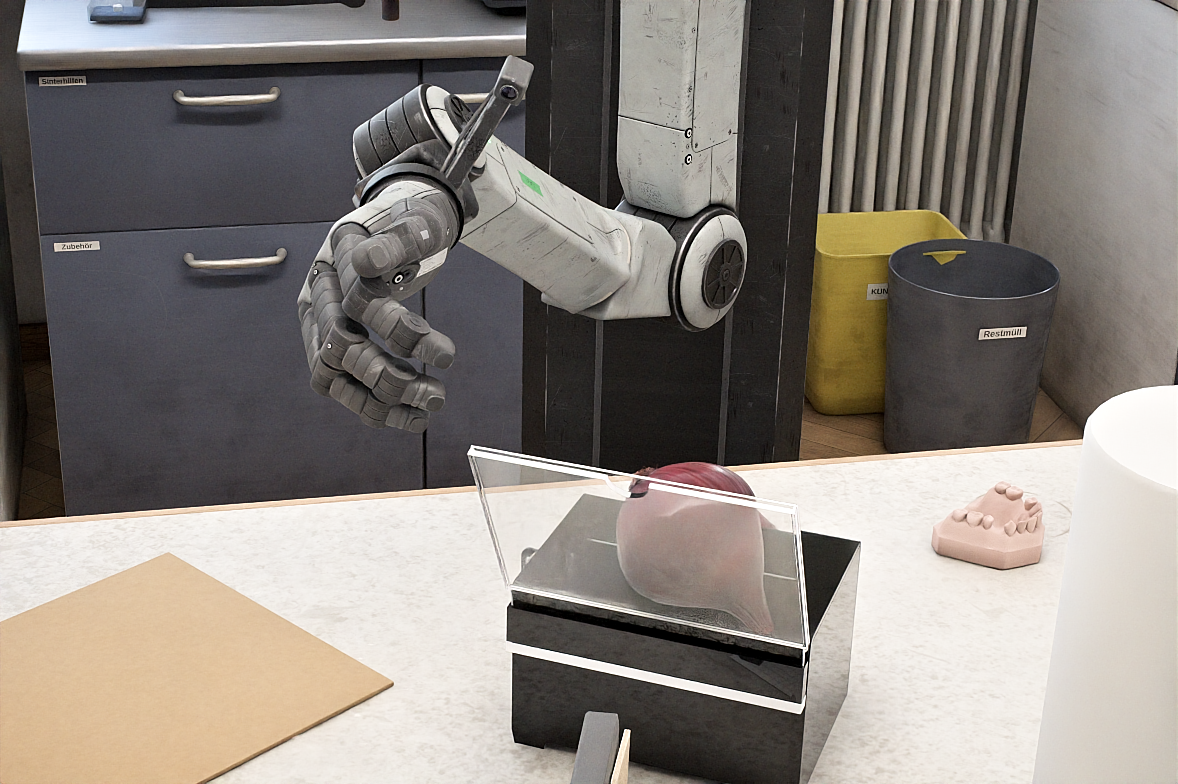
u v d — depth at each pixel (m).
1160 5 3.112
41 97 2.619
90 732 1.058
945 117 3.685
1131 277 3.265
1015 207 3.692
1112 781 0.840
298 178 2.740
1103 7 3.298
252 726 1.067
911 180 3.728
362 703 1.096
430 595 1.205
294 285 2.803
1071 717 0.853
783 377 1.770
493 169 1.327
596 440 1.804
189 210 2.725
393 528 1.282
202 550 1.249
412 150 1.229
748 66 1.652
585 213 1.458
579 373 1.780
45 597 1.191
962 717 1.099
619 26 1.647
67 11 2.755
